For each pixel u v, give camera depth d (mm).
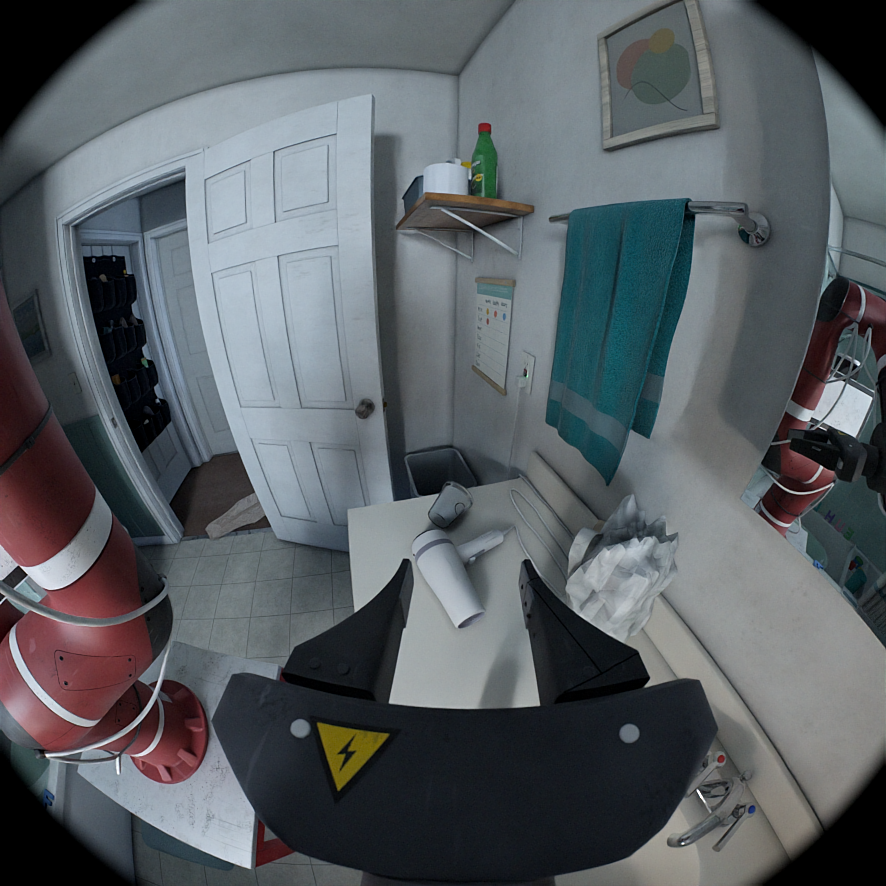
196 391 2080
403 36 444
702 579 355
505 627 497
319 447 1242
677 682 59
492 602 544
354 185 692
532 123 493
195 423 2148
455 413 1592
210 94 464
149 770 158
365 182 687
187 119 493
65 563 101
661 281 291
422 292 1262
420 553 565
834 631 127
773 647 209
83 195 426
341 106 535
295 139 593
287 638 1137
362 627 100
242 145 582
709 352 319
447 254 1196
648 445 463
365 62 576
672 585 416
